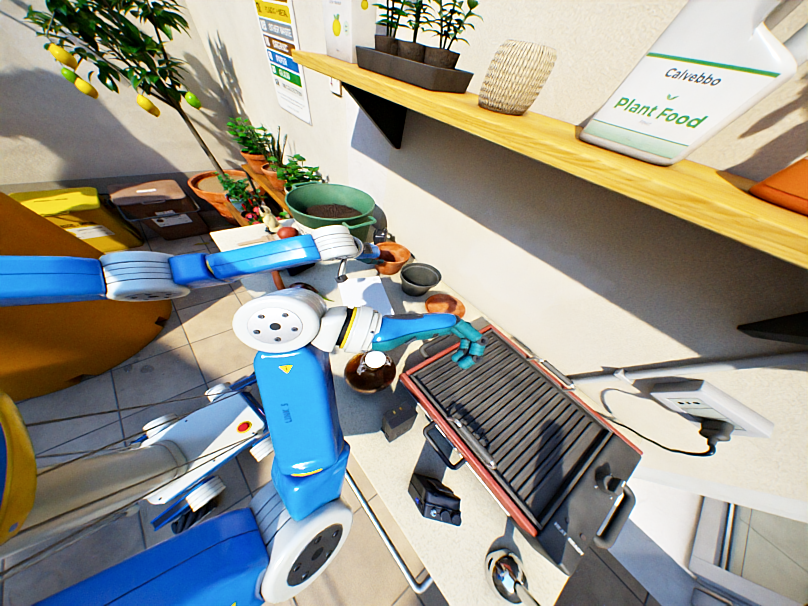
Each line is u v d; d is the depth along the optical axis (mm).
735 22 159
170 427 785
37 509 397
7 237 733
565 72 316
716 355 360
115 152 1492
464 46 387
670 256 338
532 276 529
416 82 350
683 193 183
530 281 540
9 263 282
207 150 1507
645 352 435
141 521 836
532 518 340
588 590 884
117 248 1628
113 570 177
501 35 344
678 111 196
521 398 471
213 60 1331
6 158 1296
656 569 948
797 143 226
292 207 683
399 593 813
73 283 311
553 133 262
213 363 1231
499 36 347
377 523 410
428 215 680
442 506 325
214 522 221
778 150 235
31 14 804
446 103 291
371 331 212
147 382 1128
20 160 1327
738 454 412
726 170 264
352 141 761
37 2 998
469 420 428
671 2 234
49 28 819
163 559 187
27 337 819
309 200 757
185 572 181
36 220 849
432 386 460
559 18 294
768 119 230
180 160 1694
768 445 372
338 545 250
